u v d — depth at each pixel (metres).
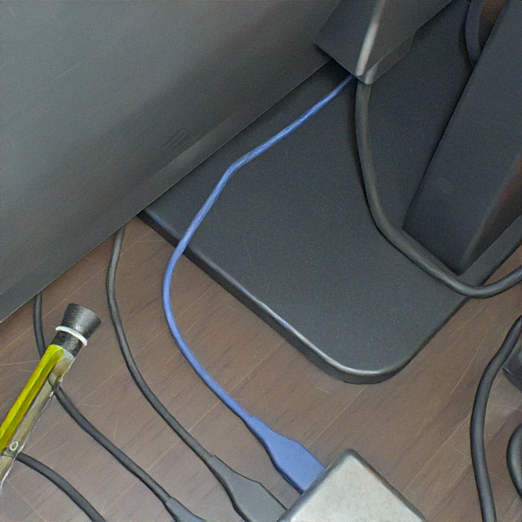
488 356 0.468
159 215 0.467
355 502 0.403
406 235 0.478
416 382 0.457
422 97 0.522
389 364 0.442
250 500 0.404
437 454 0.440
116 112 0.220
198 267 0.474
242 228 0.469
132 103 0.223
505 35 0.348
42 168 0.211
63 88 0.196
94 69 0.200
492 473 0.439
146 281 0.467
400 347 0.447
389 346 0.447
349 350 0.443
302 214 0.477
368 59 0.328
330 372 0.446
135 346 0.450
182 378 0.444
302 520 0.397
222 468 0.410
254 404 0.442
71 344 0.429
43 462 0.418
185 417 0.435
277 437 0.420
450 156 0.413
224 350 0.454
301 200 0.481
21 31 0.173
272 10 0.248
